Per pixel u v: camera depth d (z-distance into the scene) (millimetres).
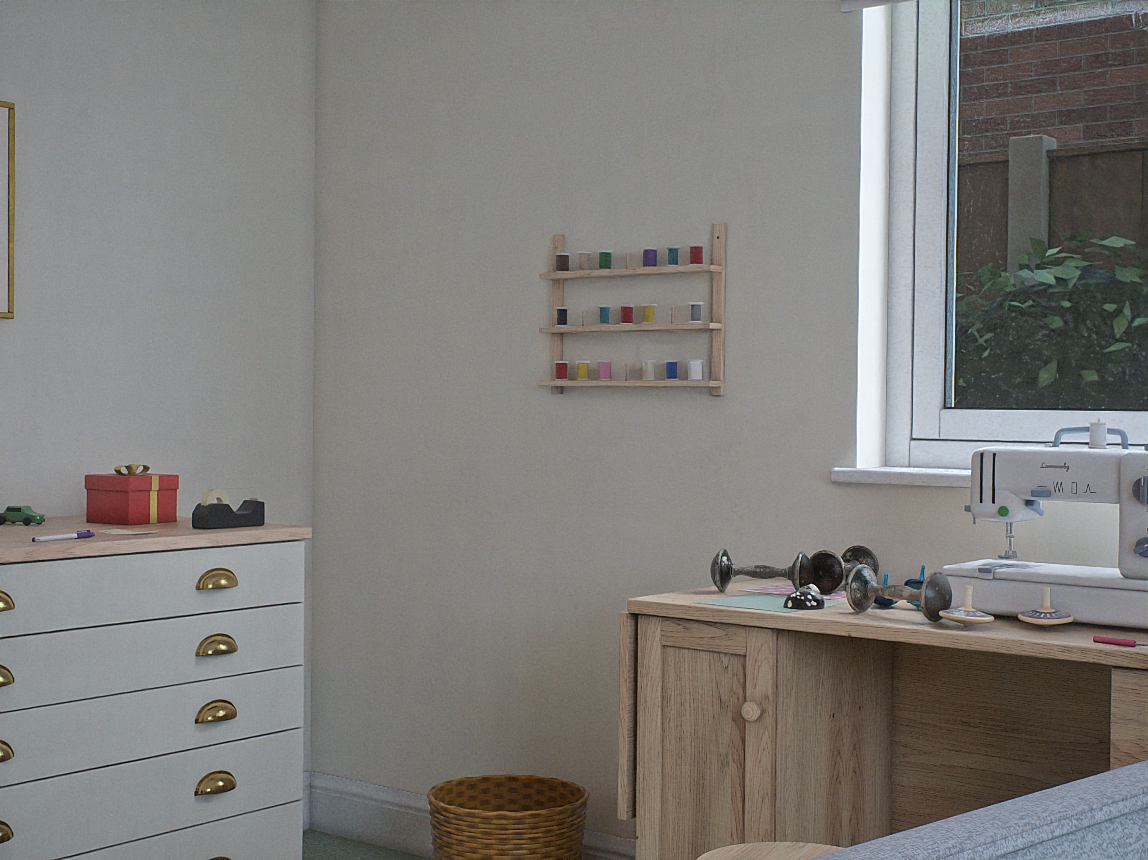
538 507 3764
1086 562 2968
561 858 3419
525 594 3790
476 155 3873
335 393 4177
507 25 3810
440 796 3585
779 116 3358
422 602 3994
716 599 2953
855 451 3256
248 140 4045
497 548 3842
